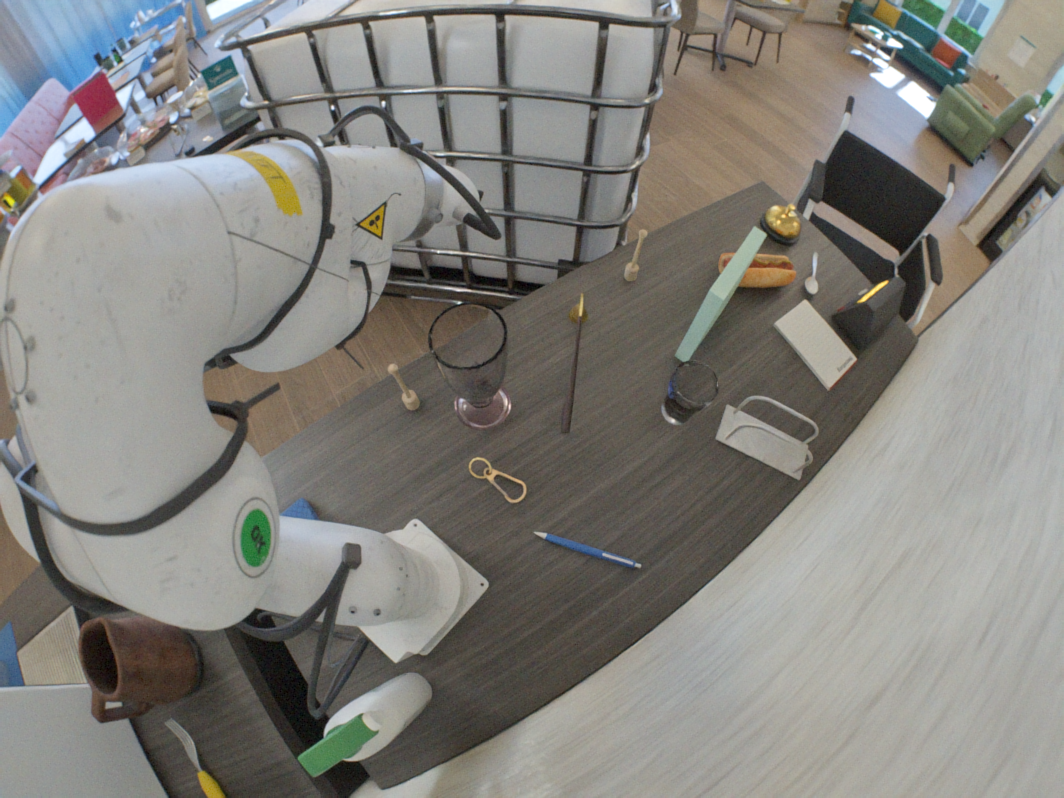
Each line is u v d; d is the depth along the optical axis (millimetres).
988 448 196
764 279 701
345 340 283
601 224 1265
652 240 772
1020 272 344
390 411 631
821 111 2735
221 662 468
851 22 4210
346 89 931
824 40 3818
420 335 1728
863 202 1303
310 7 865
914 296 1172
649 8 943
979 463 196
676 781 170
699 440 622
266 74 866
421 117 1016
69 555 94
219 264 111
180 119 1344
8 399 1558
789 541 435
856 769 95
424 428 622
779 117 2582
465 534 566
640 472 603
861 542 277
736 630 324
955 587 135
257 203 131
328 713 457
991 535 136
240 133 1262
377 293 301
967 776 54
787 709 168
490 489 590
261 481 146
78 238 63
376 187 261
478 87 894
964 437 243
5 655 371
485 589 533
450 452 609
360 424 622
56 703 269
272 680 517
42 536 89
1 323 56
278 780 403
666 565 552
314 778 421
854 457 500
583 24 763
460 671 494
